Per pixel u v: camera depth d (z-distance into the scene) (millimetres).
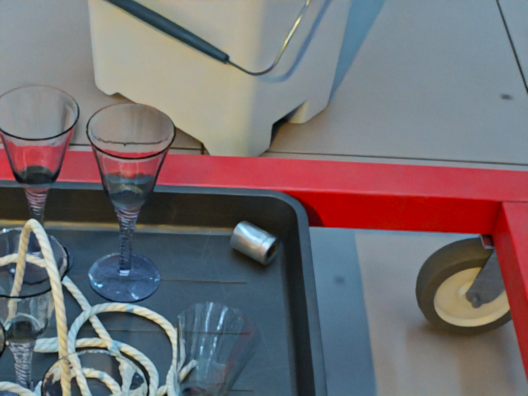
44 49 1814
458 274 1423
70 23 1860
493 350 1473
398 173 1345
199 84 1600
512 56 1866
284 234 1282
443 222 1348
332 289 1525
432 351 1468
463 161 1699
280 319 1220
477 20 1923
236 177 1327
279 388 1164
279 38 1542
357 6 1928
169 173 1326
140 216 1286
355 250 1571
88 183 1272
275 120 1657
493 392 1431
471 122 1754
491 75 1830
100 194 1271
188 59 1586
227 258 1271
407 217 1344
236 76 1547
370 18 1908
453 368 1452
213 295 1236
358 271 1547
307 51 1616
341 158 1685
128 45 1652
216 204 1279
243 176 1328
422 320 1499
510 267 1289
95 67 1733
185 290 1239
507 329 1496
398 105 1769
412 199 1326
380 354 1461
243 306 1229
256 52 1521
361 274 1544
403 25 1901
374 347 1467
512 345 1480
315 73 1668
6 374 1159
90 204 1277
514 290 1274
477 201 1328
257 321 1217
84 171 1321
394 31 1889
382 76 1812
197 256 1270
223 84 1568
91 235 1283
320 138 1712
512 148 1721
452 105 1777
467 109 1773
